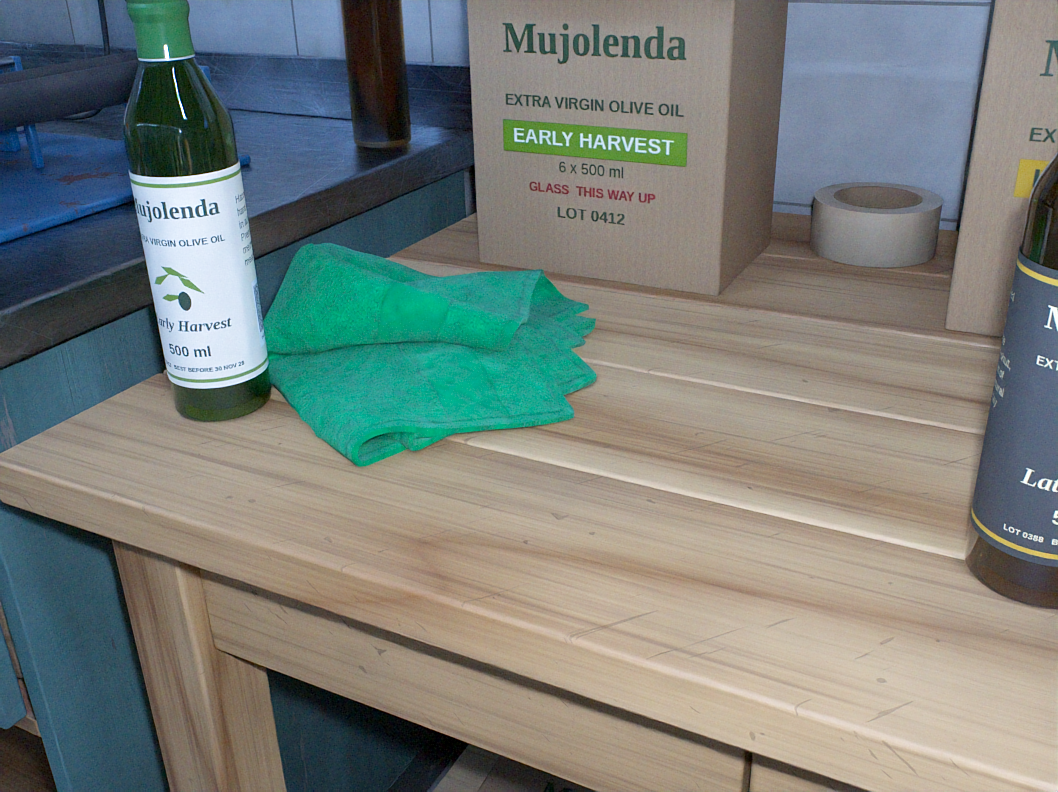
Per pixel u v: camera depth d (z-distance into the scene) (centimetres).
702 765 53.3
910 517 54.7
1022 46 68.0
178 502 58.0
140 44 58.4
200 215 60.9
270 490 58.9
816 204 93.4
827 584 49.7
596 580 50.4
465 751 119.3
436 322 66.8
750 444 62.4
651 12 78.4
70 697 83.0
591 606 48.6
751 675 44.1
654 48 79.4
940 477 58.4
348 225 104.1
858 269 90.3
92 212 89.9
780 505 56.1
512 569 51.4
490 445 63.2
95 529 60.7
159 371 85.2
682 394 68.8
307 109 128.4
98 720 86.1
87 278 74.9
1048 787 38.3
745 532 53.9
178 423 66.8
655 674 45.0
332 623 62.8
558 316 78.3
